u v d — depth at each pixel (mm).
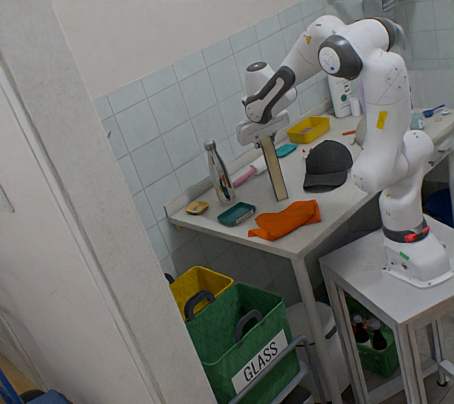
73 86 1108
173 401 1422
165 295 1348
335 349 2196
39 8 1039
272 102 1651
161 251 2176
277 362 1704
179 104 2120
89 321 1539
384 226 1611
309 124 2533
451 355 2332
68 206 1150
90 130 1148
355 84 2817
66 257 1382
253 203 2055
